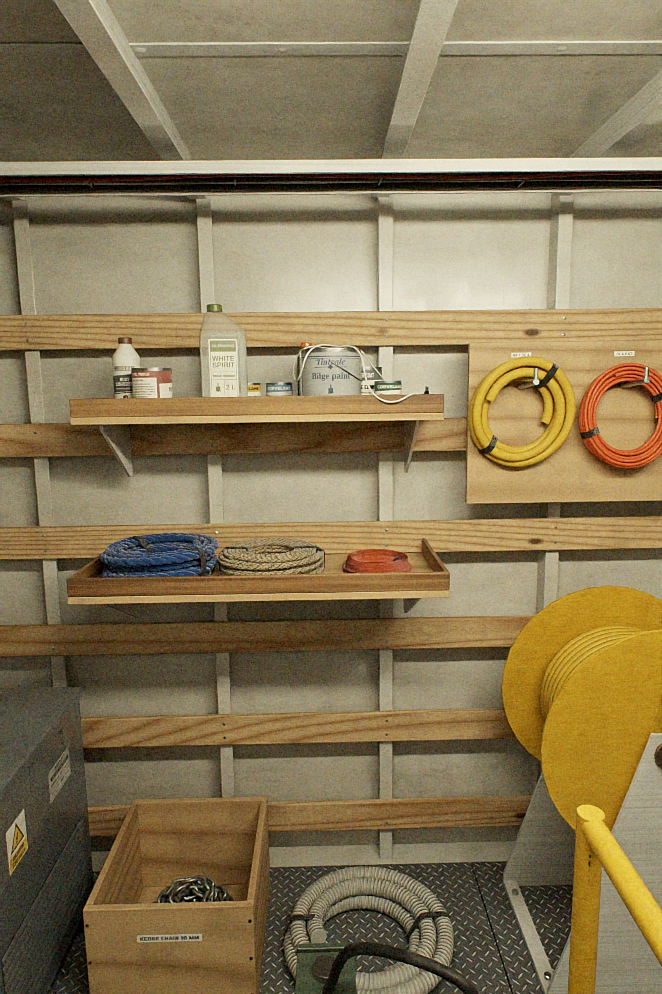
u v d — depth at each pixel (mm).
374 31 1106
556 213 1817
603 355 1754
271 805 2038
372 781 2129
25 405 1920
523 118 1470
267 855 1914
